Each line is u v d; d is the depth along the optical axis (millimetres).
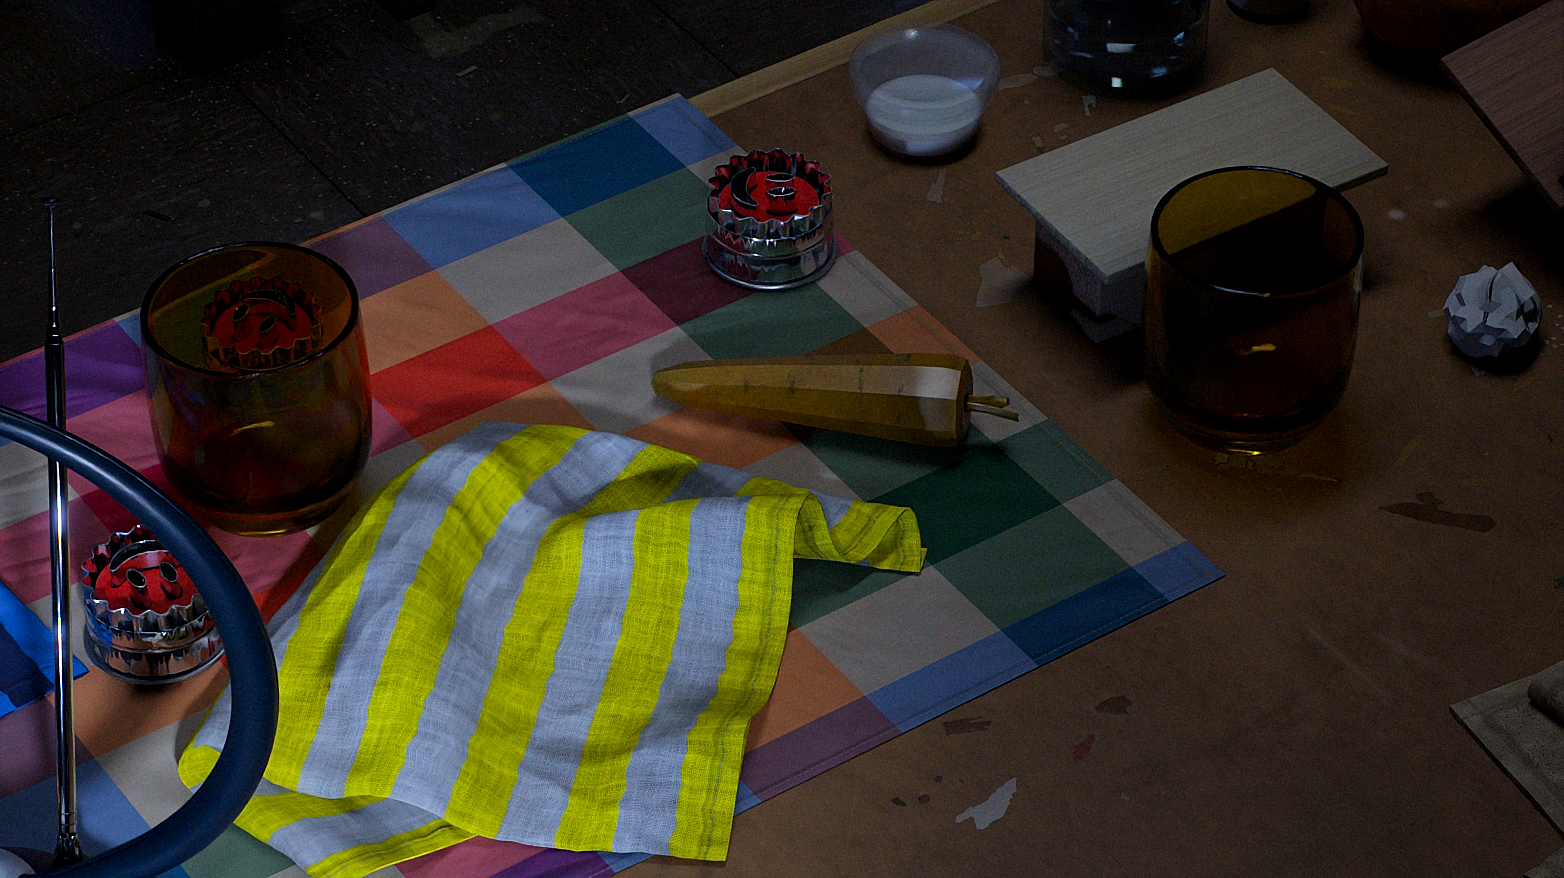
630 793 1405
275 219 2901
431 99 3005
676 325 1600
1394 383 1576
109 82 3020
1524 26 1626
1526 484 1533
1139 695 1452
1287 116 1616
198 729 1415
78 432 1554
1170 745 1433
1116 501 1525
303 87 3016
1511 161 1678
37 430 1183
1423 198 1660
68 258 2869
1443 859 1394
